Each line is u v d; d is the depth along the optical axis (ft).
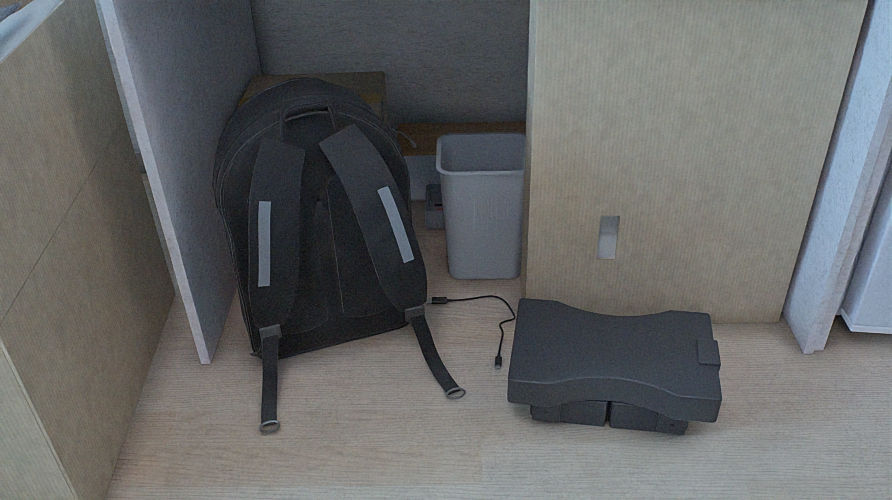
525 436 4.180
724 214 4.377
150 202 6.134
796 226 4.422
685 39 3.789
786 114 4.017
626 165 4.199
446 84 6.060
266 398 4.384
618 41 3.798
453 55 5.923
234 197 3.999
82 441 3.713
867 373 4.469
